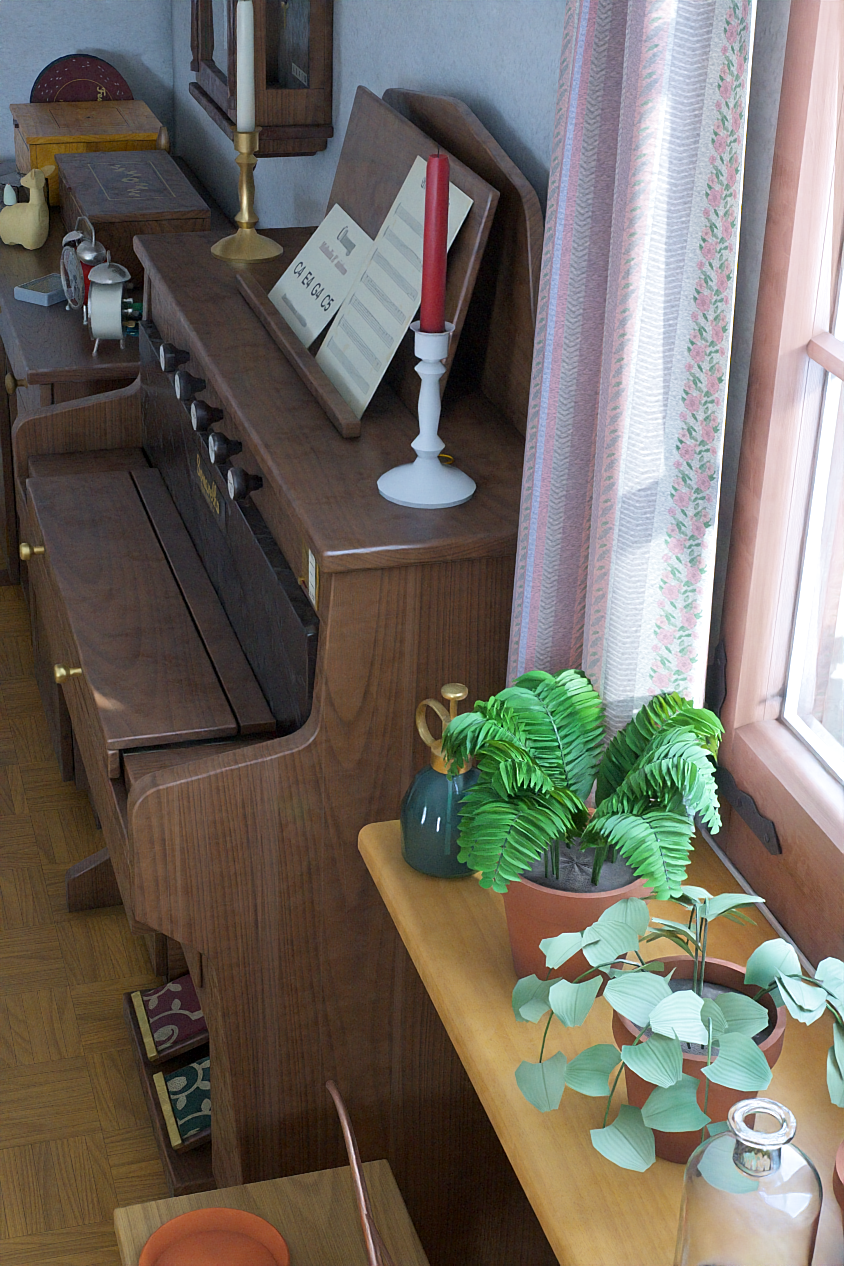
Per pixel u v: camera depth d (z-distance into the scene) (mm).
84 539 2370
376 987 1985
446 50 2262
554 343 1527
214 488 2193
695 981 1403
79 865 2988
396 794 1886
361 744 1849
